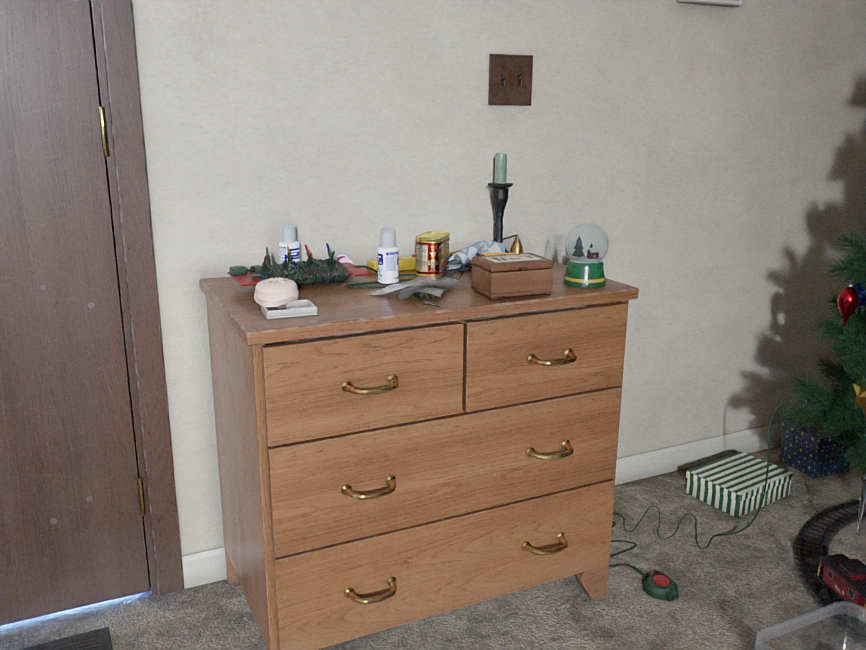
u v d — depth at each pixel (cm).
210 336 164.8
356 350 133.2
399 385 138.5
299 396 130.8
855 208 245.6
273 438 130.7
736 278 230.8
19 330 151.6
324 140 168.1
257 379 128.6
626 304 156.2
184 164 157.1
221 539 180.6
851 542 198.9
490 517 154.7
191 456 172.6
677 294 222.3
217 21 153.2
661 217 213.0
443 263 165.2
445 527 150.5
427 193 181.5
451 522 150.8
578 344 153.5
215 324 157.3
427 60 173.6
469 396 145.5
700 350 231.7
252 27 156.3
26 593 164.5
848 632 164.2
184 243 160.9
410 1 168.7
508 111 185.3
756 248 231.3
